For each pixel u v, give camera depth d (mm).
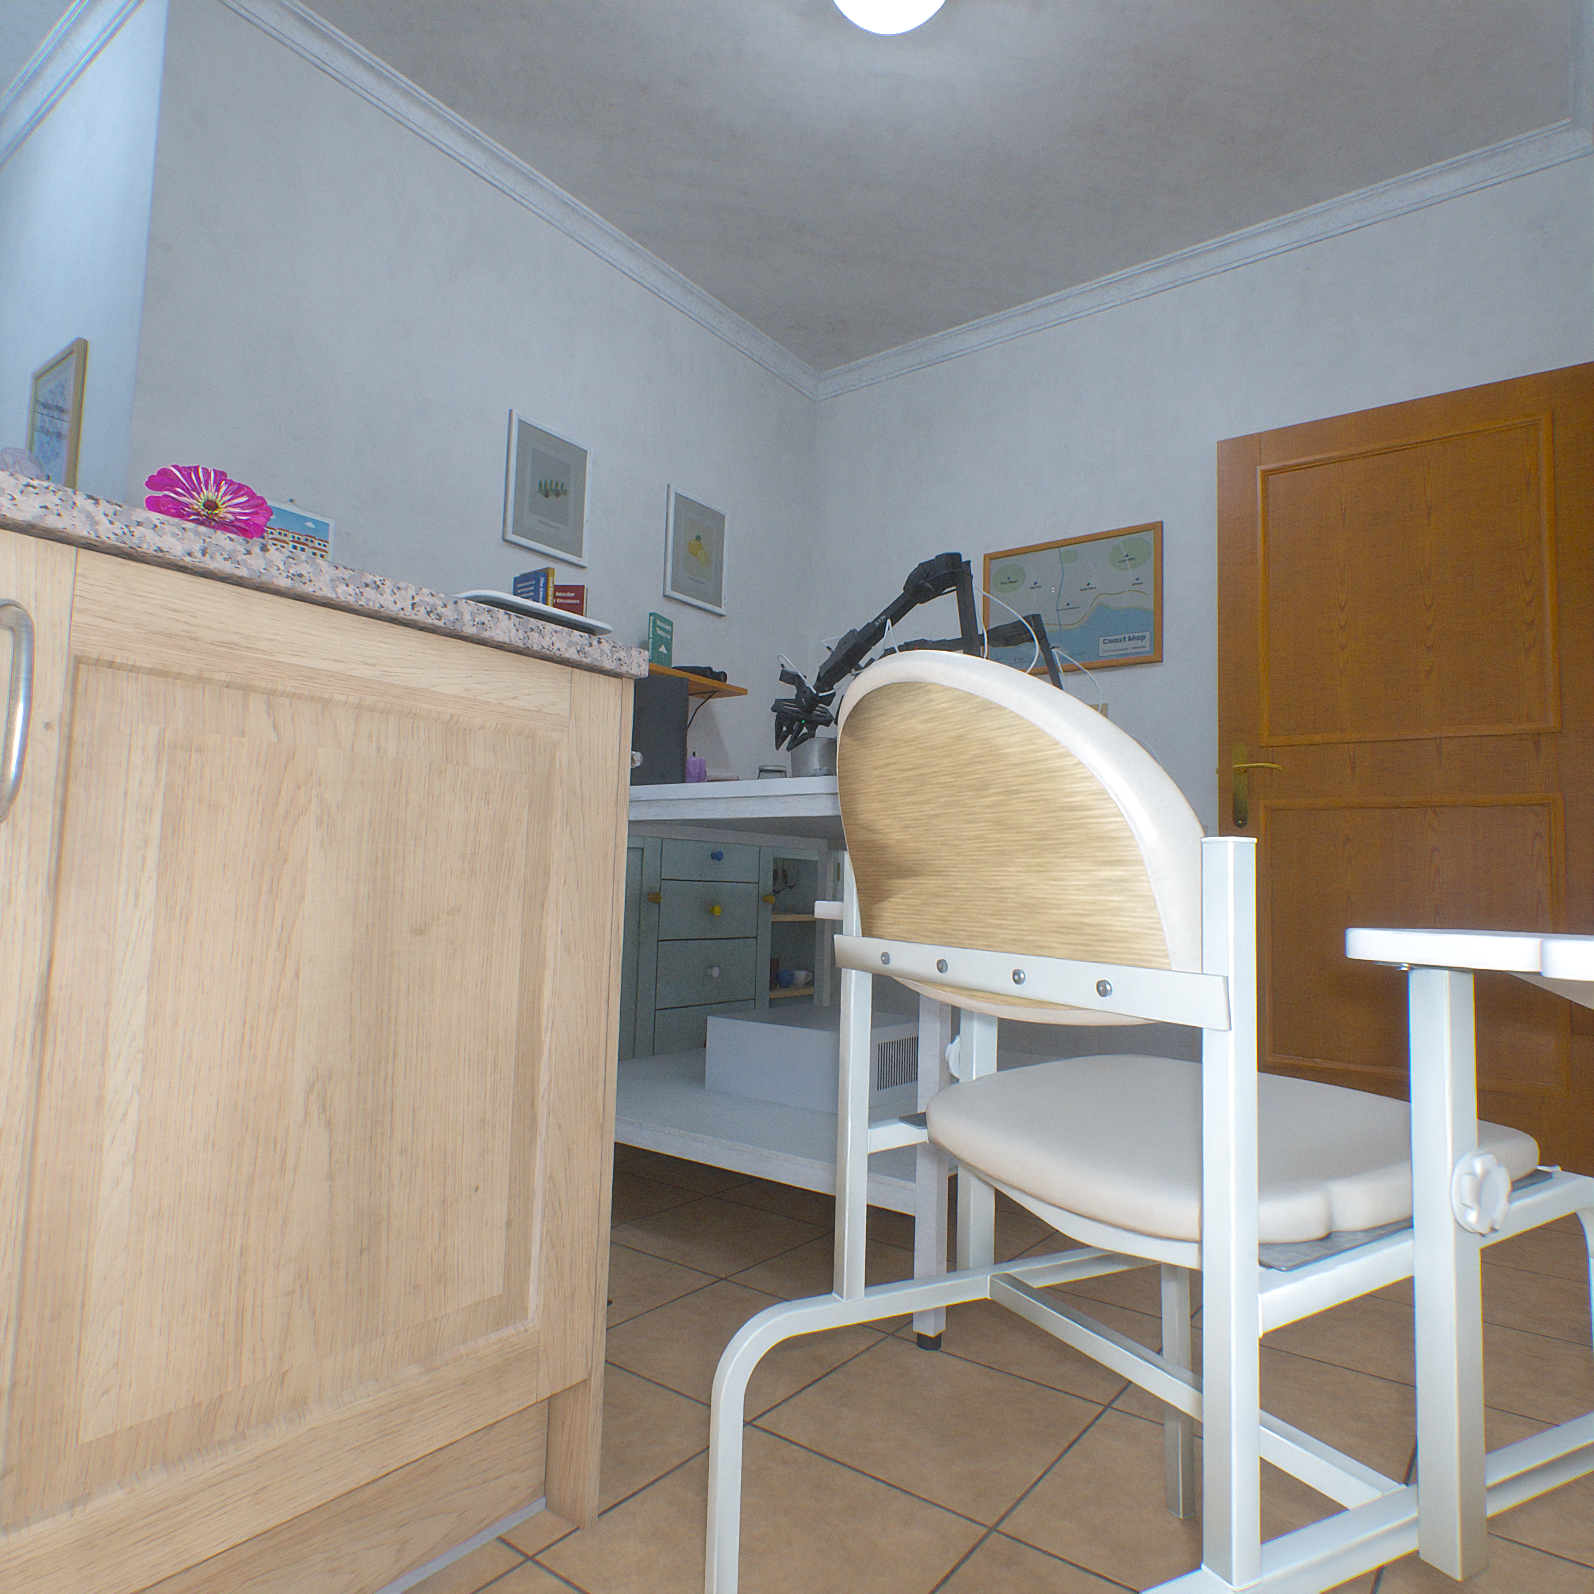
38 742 684
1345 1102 873
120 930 721
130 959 726
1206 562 3159
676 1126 1819
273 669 810
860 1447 1213
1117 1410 1319
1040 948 710
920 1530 1059
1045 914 701
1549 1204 707
